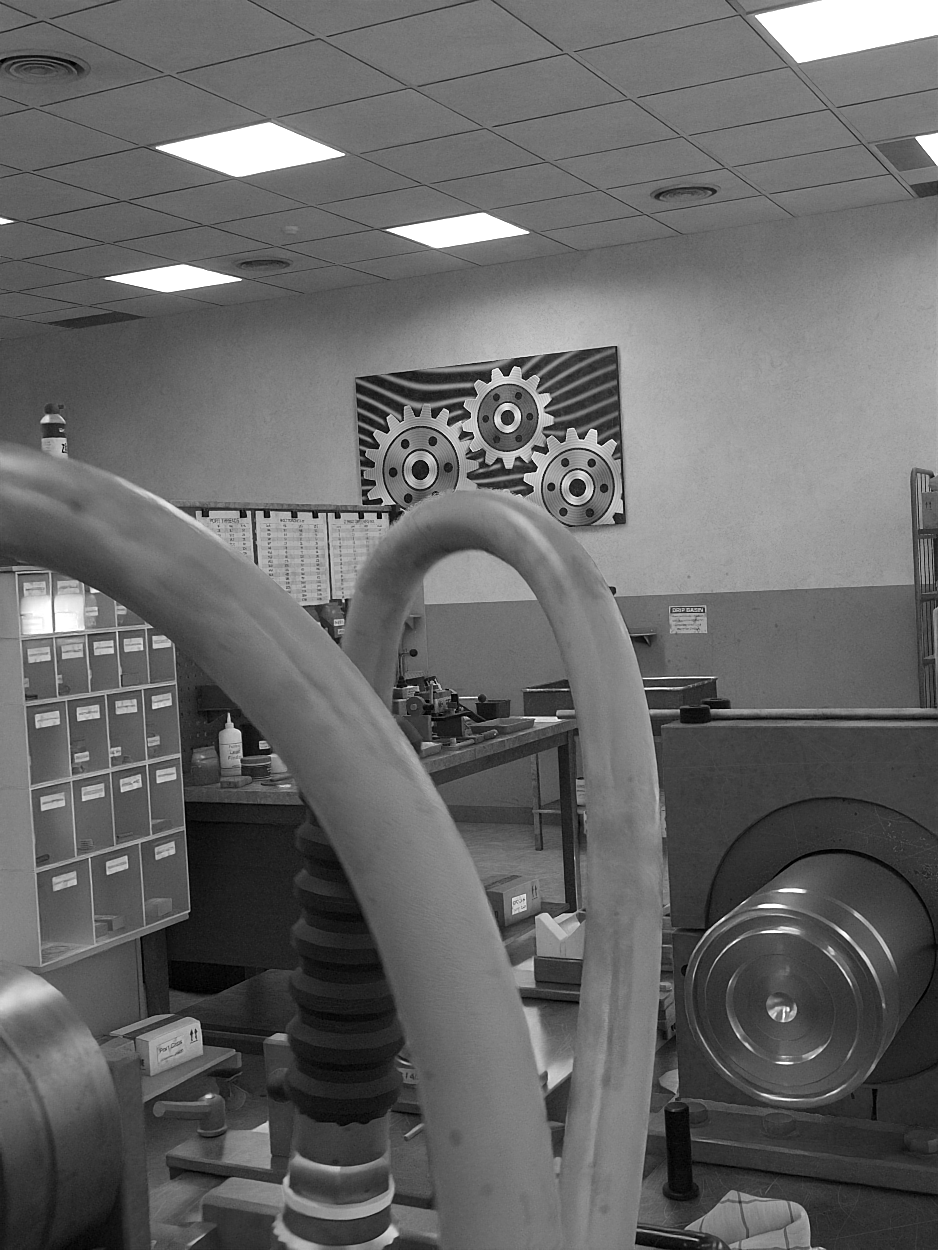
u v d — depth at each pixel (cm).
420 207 705.5
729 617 797.9
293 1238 50.7
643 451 814.4
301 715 24.0
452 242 782.3
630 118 581.1
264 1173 123.9
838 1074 106.4
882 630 762.1
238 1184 65.9
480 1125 22.7
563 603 41.2
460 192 681.4
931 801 120.3
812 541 775.6
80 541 24.8
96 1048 89.9
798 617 781.2
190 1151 128.8
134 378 968.1
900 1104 122.9
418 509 47.1
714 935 109.3
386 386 880.8
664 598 813.8
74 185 636.9
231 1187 65.6
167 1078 397.4
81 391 988.5
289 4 447.9
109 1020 422.7
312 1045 49.6
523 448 843.3
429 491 871.9
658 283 805.1
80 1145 86.4
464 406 858.5
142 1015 434.8
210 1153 128.1
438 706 502.2
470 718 554.3
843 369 763.4
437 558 47.6
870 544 762.3
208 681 478.9
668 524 810.3
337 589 549.2
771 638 788.3
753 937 107.6
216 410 940.5
